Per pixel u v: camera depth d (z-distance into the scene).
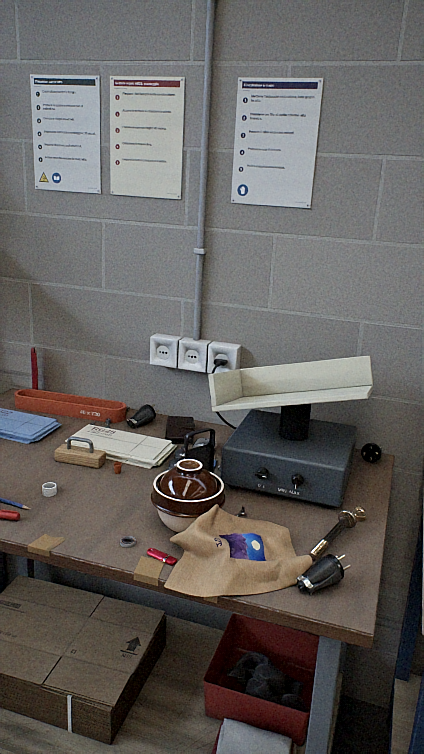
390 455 1.684
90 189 1.764
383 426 1.697
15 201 1.854
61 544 1.225
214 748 1.515
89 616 1.838
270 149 1.579
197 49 1.570
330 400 1.325
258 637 1.869
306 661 1.836
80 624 1.803
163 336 1.799
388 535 1.785
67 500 1.382
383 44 1.439
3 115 1.787
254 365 1.764
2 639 1.736
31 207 1.843
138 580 1.153
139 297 1.817
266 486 1.421
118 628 1.795
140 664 1.703
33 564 2.151
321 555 1.233
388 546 1.795
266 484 1.420
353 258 1.595
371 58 1.455
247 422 1.567
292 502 1.421
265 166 1.595
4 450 1.600
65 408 1.824
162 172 1.684
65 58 1.683
